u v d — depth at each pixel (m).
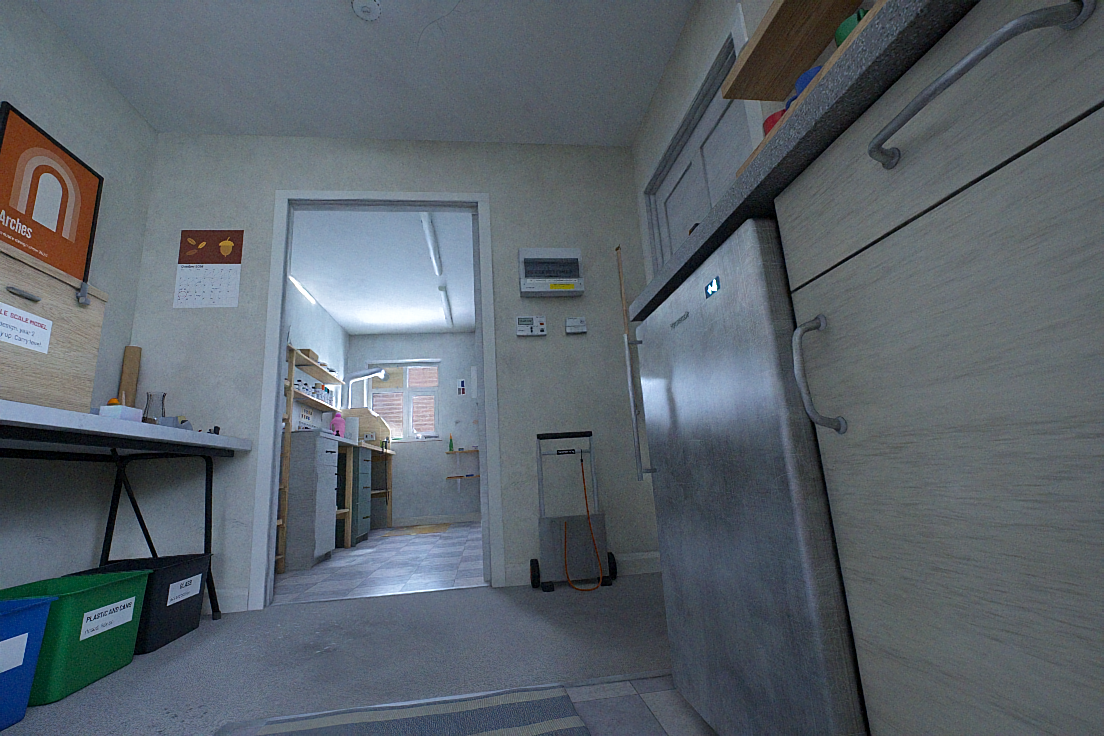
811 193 0.601
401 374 6.234
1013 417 0.379
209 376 2.273
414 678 1.245
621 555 2.326
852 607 0.555
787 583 0.612
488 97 2.427
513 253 2.615
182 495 2.146
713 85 1.914
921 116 0.448
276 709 1.114
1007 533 0.386
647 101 2.521
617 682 1.146
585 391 2.494
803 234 0.618
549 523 2.173
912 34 0.426
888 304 0.493
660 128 2.400
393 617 1.827
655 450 1.068
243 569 2.112
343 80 2.266
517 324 2.495
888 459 0.499
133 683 1.322
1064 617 0.349
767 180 0.638
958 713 0.431
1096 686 0.331
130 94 2.259
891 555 0.499
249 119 2.464
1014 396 0.378
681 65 2.134
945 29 0.423
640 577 2.231
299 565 3.024
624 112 2.589
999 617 0.394
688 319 0.877
